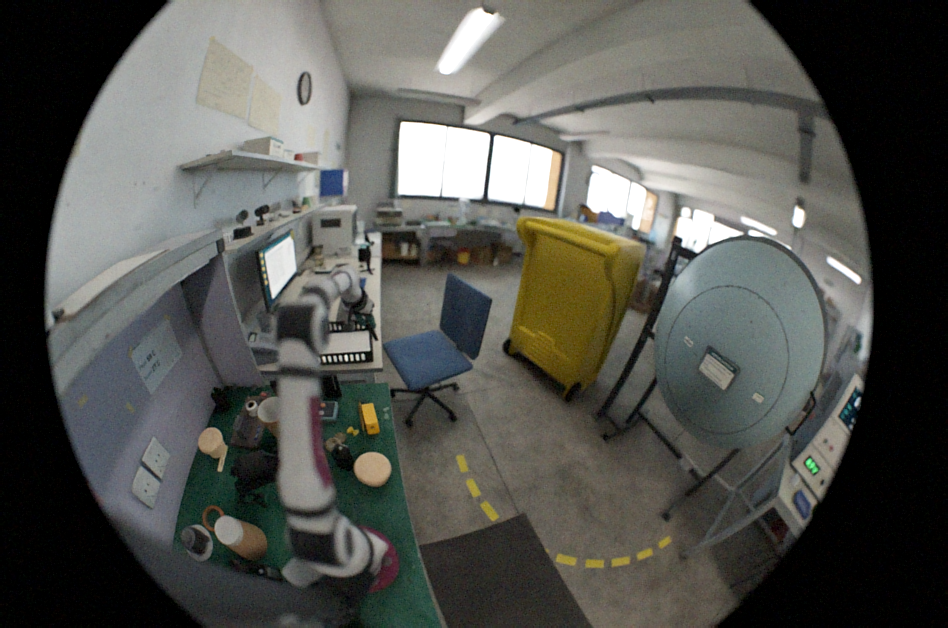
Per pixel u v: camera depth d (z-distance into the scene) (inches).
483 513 39.40
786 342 11.08
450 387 74.79
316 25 37.34
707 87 32.04
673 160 108.19
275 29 21.00
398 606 8.94
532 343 78.43
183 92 9.49
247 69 20.51
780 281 13.19
